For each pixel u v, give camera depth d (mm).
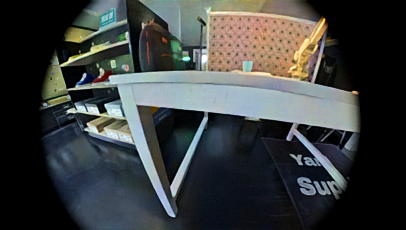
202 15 2048
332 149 1077
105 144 1173
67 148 1008
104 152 1044
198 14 2006
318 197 584
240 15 880
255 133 1520
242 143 1299
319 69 1316
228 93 154
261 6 1388
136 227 487
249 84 131
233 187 770
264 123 1841
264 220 532
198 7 1726
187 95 172
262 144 1274
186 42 4323
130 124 246
